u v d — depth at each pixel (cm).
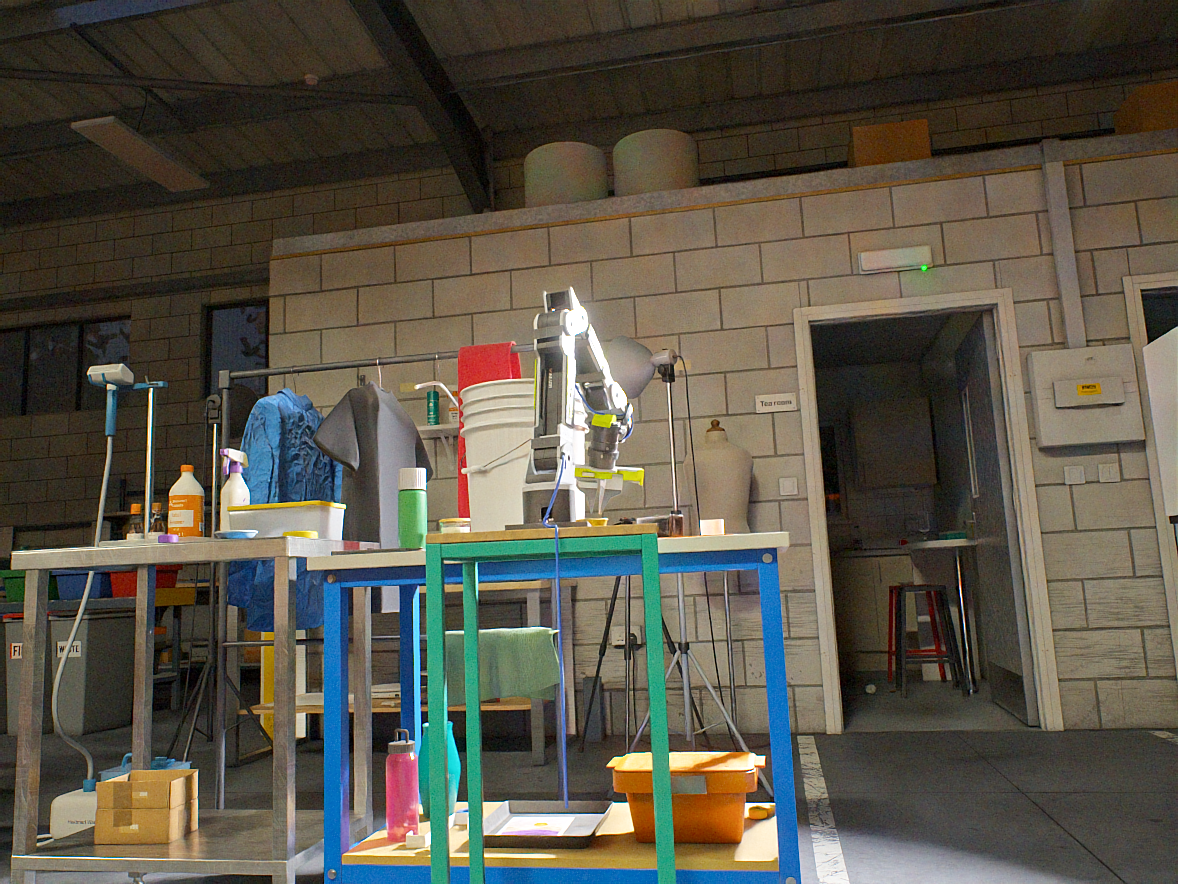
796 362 463.1
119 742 504.3
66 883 253.7
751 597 451.2
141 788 217.4
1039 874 226.4
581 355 186.5
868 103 804.6
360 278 518.2
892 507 759.4
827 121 817.1
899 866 237.3
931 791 314.8
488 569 195.5
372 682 483.1
